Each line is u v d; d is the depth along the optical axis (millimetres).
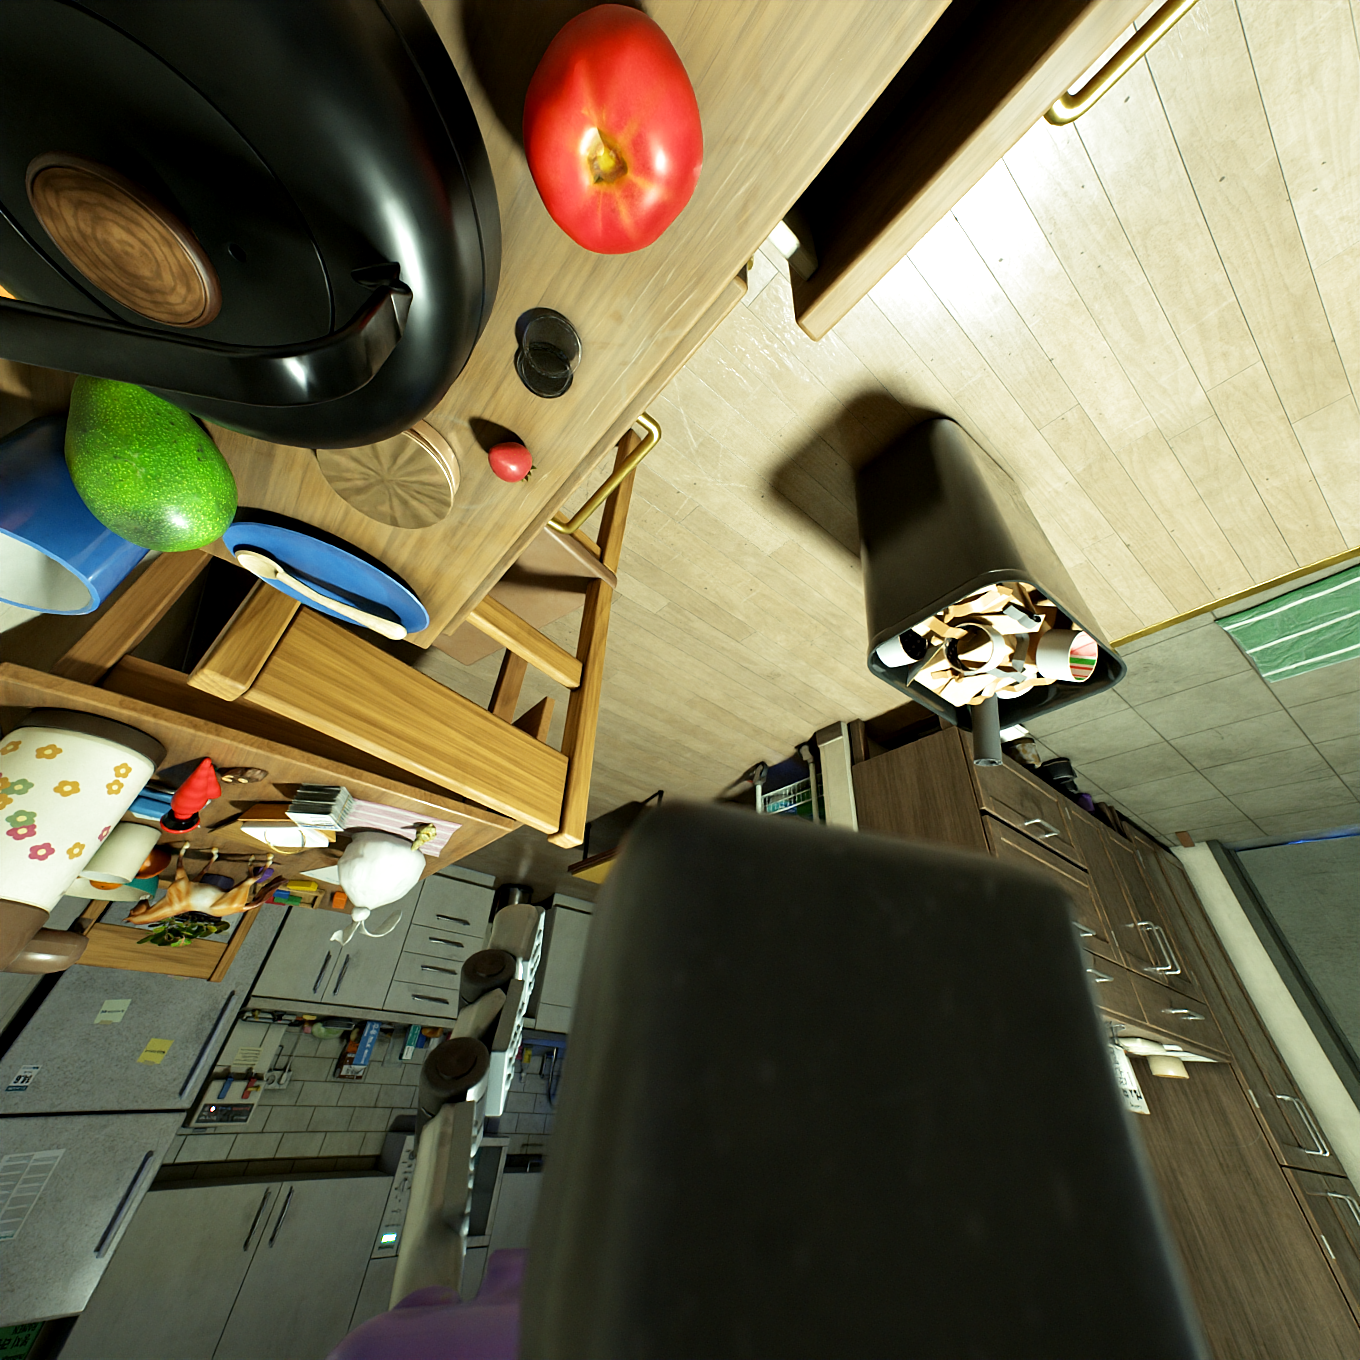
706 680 1917
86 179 170
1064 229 909
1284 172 858
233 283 205
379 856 1068
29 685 753
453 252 206
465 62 225
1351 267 943
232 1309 2561
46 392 347
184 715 834
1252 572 1424
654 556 1497
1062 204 886
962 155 245
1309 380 1073
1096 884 1851
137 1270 2457
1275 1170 1799
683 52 219
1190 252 928
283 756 889
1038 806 1841
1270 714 1878
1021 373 1079
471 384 324
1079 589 1498
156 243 180
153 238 179
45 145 182
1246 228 905
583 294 284
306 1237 2756
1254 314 993
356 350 166
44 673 765
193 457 324
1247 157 846
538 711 1255
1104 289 969
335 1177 2917
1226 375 1068
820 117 230
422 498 362
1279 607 1496
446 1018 3232
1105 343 1033
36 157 169
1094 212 892
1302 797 2292
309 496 394
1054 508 1308
